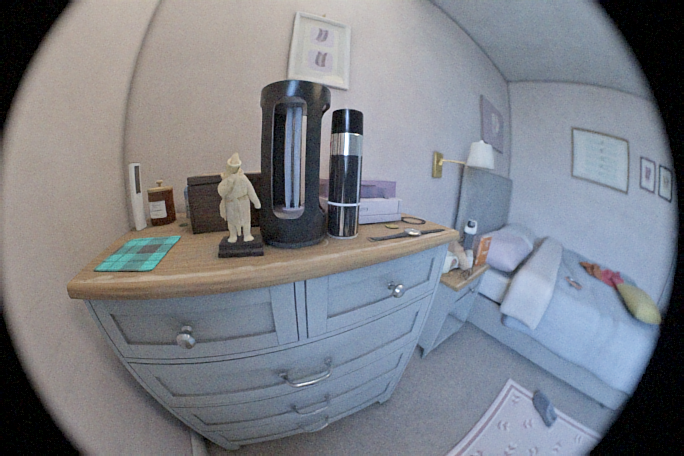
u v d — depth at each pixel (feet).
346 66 2.126
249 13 1.379
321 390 1.396
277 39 1.683
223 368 0.900
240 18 1.365
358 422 1.973
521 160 5.168
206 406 0.902
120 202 1.294
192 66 1.372
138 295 0.550
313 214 1.075
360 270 1.152
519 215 5.565
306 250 1.074
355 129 1.084
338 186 1.176
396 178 3.044
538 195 4.723
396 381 2.147
